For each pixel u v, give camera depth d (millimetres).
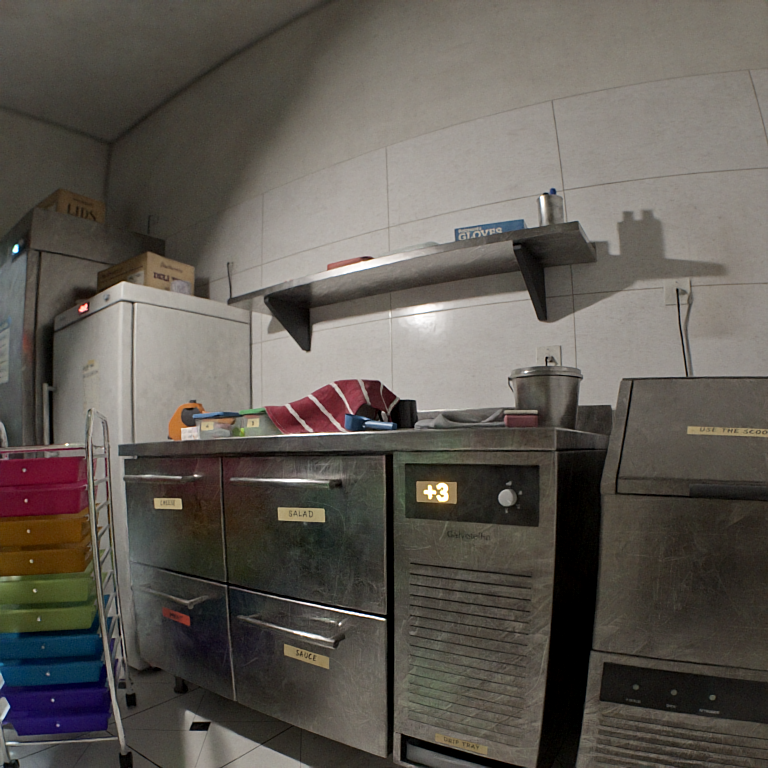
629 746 913
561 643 994
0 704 1519
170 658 1566
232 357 2127
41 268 1975
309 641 1134
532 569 910
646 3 1136
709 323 1244
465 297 1658
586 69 1302
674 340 1308
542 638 908
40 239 1947
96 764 1252
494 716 973
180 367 1914
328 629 1179
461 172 1605
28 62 1902
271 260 2123
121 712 1563
